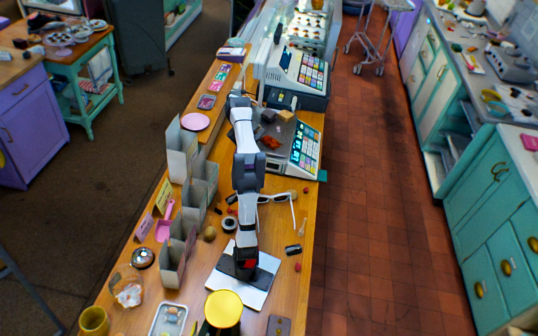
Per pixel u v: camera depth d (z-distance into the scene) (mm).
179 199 1421
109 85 3135
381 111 3714
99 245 2223
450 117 2798
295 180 1572
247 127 1040
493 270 1945
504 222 1940
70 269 2086
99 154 2797
